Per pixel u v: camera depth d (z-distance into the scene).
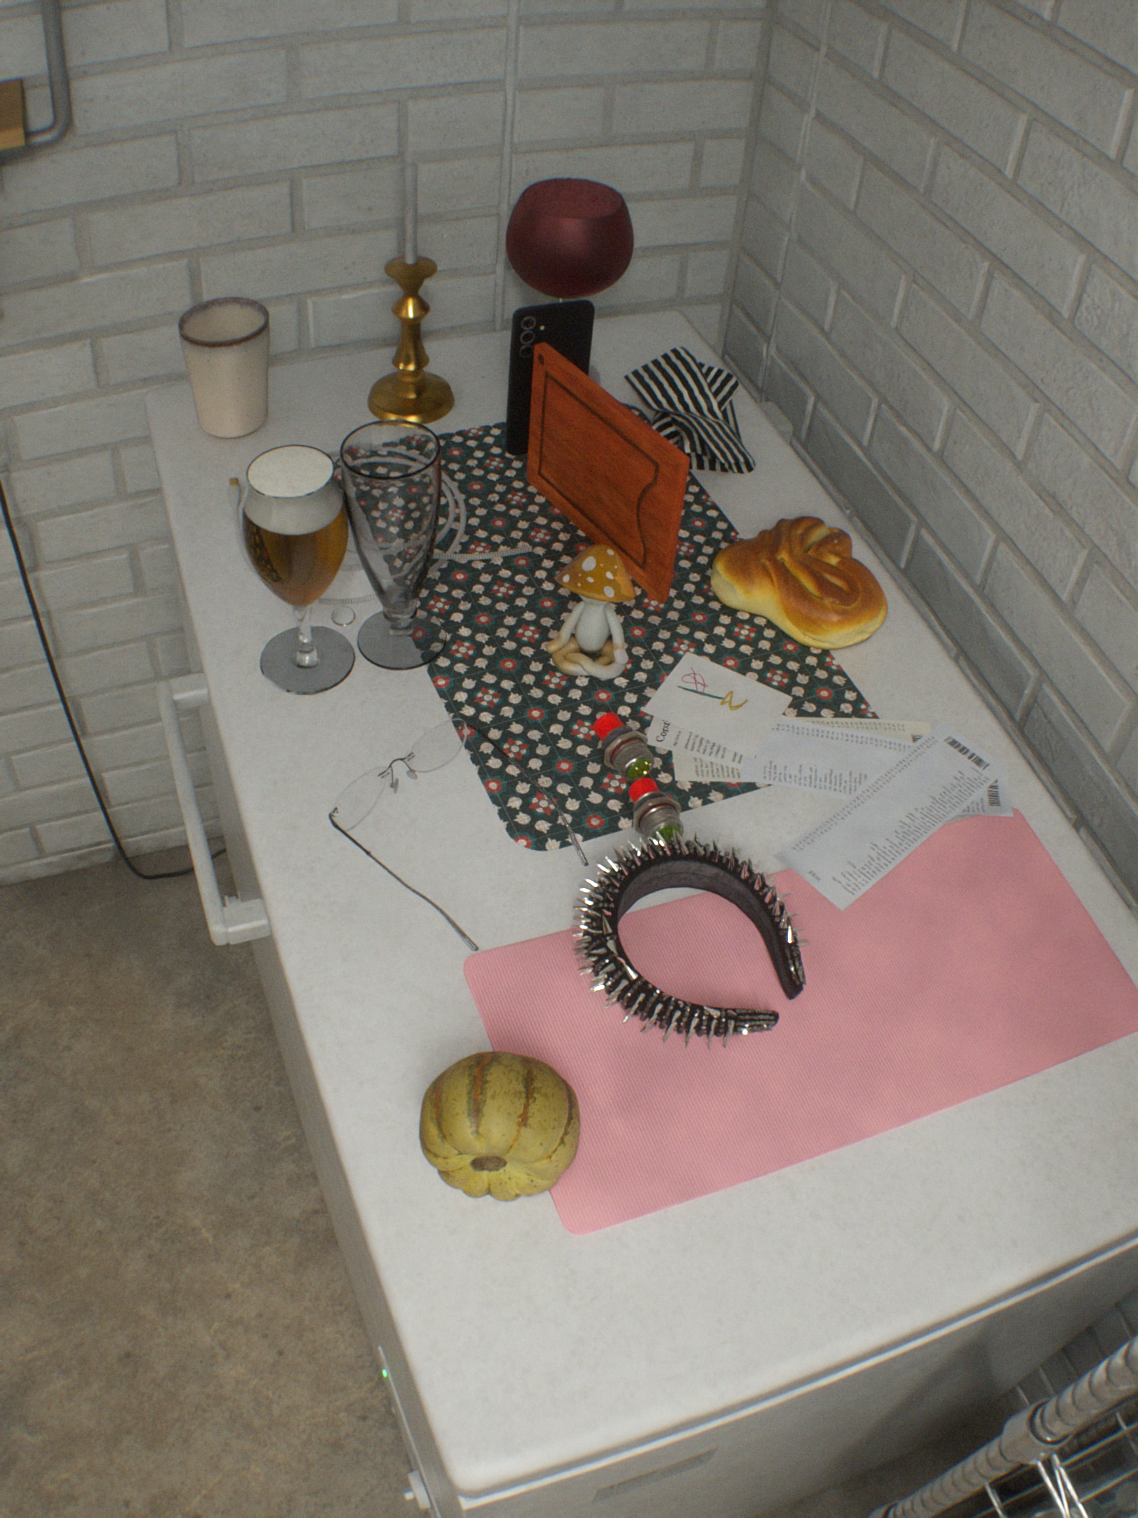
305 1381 1.506
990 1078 0.892
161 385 1.442
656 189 1.476
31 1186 1.636
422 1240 0.796
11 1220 1.600
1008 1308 0.861
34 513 1.501
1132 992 0.944
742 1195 0.831
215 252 1.349
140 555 1.603
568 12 1.272
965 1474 0.836
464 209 1.415
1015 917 0.984
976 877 1.006
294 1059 1.303
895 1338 0.779
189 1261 1.595
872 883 0.996
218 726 1.073
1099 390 1.040
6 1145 1.670
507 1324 0.764
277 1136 1.724
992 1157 0.856
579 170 1.425
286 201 1.330
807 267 1.433
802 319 1.477
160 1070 1.771
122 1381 1.478
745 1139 0.853
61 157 1.196
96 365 1.393
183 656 1.745
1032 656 1.231
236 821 1.252
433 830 1.006
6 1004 1.812
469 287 1.493
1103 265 0.997
